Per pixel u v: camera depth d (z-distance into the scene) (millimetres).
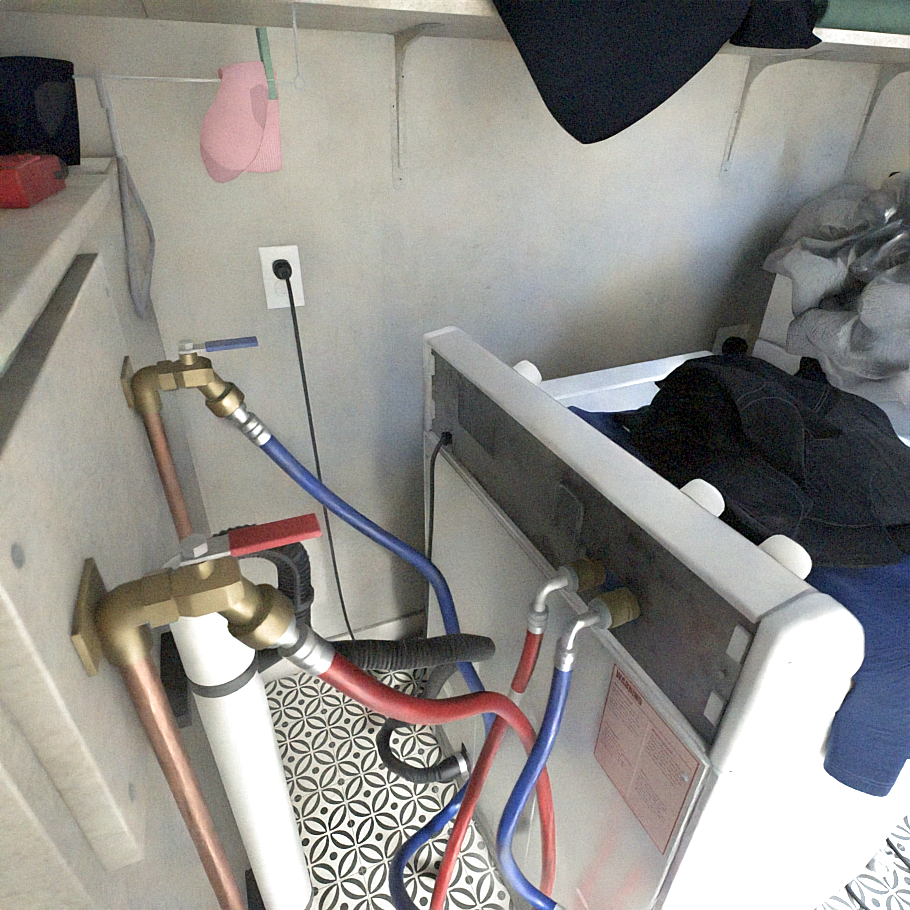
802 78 1334
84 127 890
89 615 280
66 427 317
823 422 695
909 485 672
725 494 639
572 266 1339
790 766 585
